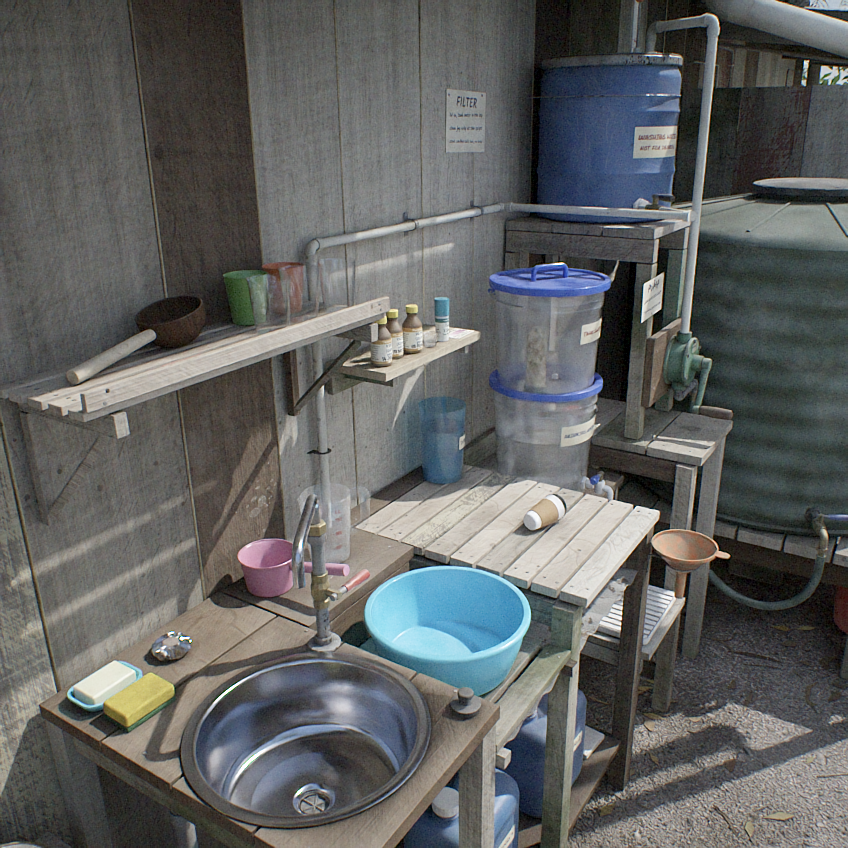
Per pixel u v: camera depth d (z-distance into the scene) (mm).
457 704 1370
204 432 1636
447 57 2107
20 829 1434
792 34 2348
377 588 1723
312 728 1527
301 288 1643
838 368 2568
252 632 1596
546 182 2480
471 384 2540
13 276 1246
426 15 1998
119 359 1294
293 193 1724
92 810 1487
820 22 2298
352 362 1894
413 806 1186
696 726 2612
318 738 1517
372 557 1858
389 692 1458
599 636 2319
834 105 3405
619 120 2295
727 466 2831
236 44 1524
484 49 2251
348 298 1946
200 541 1681
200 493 1657
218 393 1649
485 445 2630
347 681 1507
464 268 2375
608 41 2946
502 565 1818
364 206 1933
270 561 1790
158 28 1377
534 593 1765
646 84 2270
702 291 2715
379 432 2160
